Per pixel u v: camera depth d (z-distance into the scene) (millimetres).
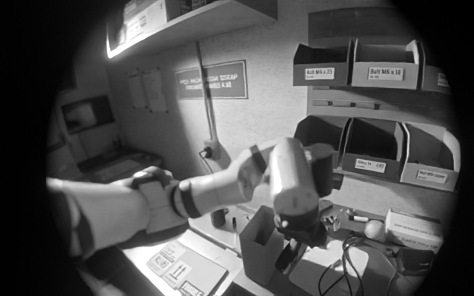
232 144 997
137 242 269
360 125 602
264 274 460
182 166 1362
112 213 213
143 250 783
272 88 752
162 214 304
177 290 602
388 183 644
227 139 1003
